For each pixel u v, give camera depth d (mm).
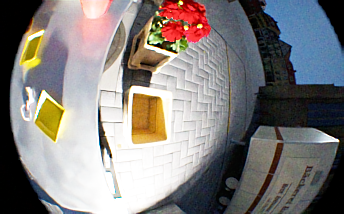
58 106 98
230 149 1949
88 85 155
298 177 459
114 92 610
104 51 173
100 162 162
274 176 906
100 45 163
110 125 585
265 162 1157
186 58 1058
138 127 588
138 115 591
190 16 282
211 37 1459
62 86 109
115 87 614
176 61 967
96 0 75
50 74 79
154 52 506
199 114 1187
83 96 148
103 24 155
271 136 1401
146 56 584
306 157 487
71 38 103
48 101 78
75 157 118
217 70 1500
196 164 1172
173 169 934
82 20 108
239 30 3353
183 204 1028
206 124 1283
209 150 1357
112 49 572
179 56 994
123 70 645
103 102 556
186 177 1059
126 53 649
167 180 875
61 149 94
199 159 1210
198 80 1180
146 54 520
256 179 1178
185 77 1050
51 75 81
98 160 158
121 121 640
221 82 1574
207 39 1370
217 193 1828
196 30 329
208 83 1318
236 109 2071
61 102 108
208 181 1422
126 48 644
